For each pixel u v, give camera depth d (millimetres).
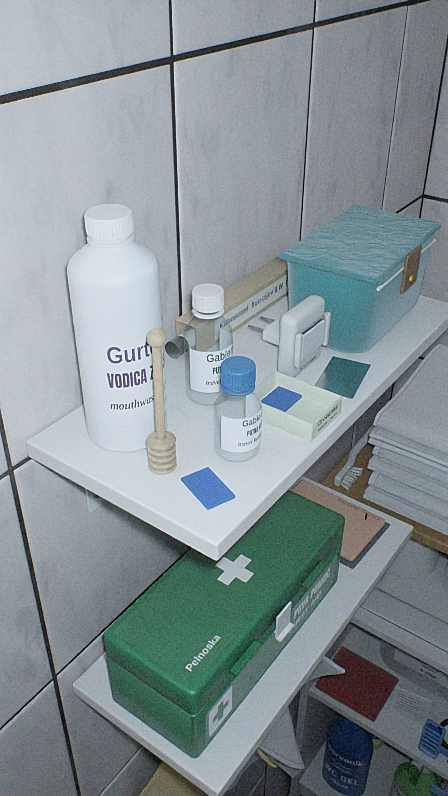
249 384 496
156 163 565
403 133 917
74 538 644
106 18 478
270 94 657
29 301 507
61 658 692
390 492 1013
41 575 624
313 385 580
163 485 507
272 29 626
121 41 495
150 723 672
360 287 603
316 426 544
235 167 651
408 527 894
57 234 507
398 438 971
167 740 670
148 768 944
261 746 1076
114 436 524
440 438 936
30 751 703
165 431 514
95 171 516
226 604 674
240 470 520
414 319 703
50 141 475
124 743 863
